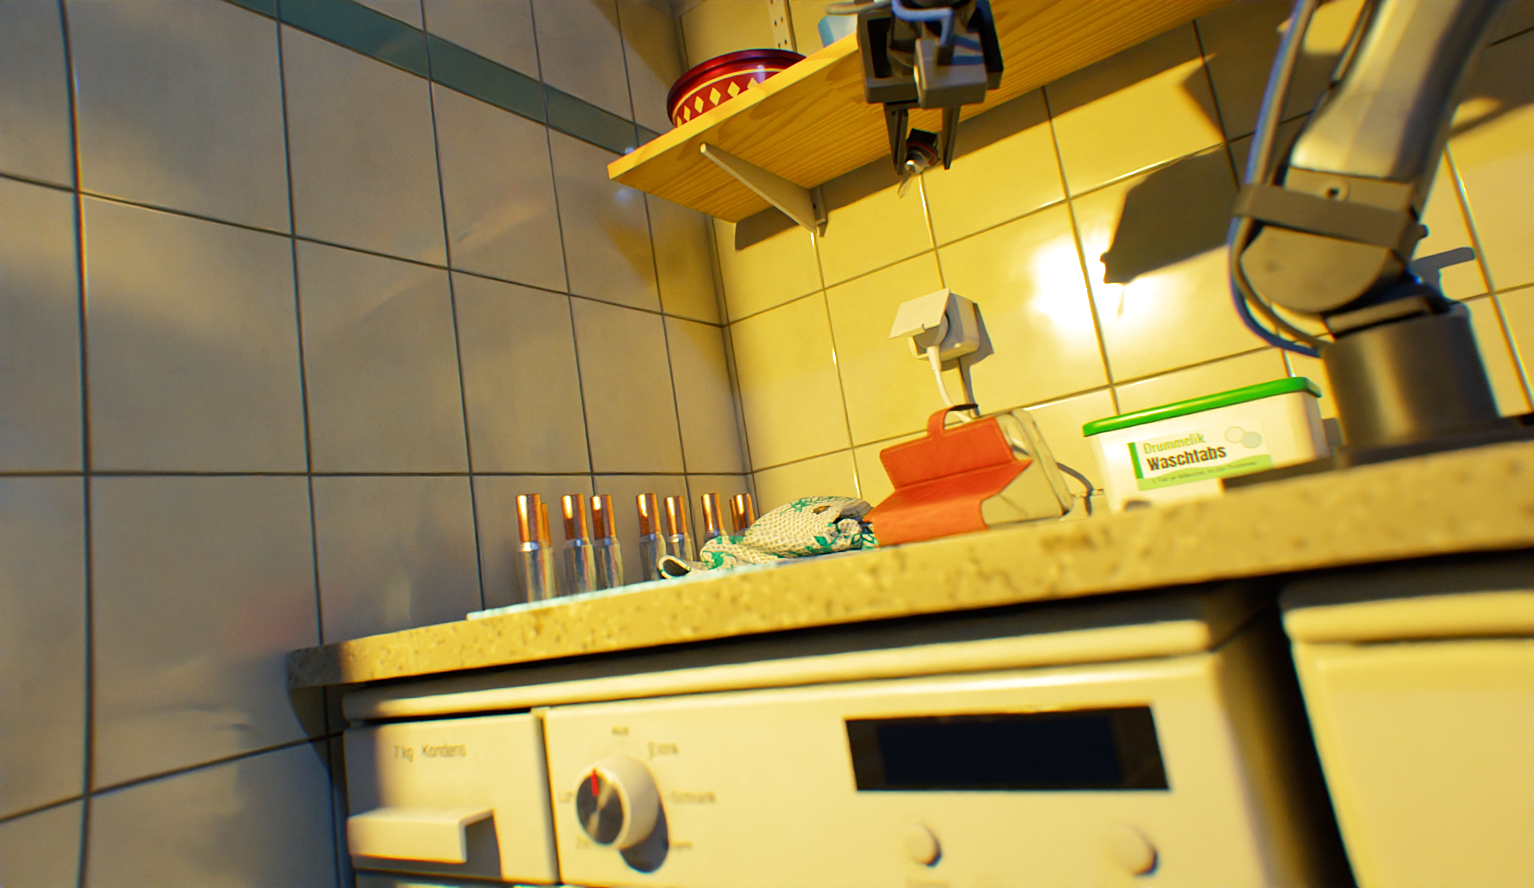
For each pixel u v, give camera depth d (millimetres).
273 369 745
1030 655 391
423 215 899
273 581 706
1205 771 348
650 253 1166
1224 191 900
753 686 477
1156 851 356
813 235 1175
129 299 672
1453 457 293
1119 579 348
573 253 1054
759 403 1208
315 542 742
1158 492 758
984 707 399
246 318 737
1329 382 468
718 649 489
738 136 998
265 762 672
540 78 1082
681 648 529
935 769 409
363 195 851
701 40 1303
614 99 1181
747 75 997
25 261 629
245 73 786
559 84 1103
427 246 894
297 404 755
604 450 1018
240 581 687
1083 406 966
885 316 1107
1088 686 374
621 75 1205
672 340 1159
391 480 806
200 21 765
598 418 1023
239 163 763
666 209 1214
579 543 798
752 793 466
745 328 1229
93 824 589
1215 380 895
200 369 700
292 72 822
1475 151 791
